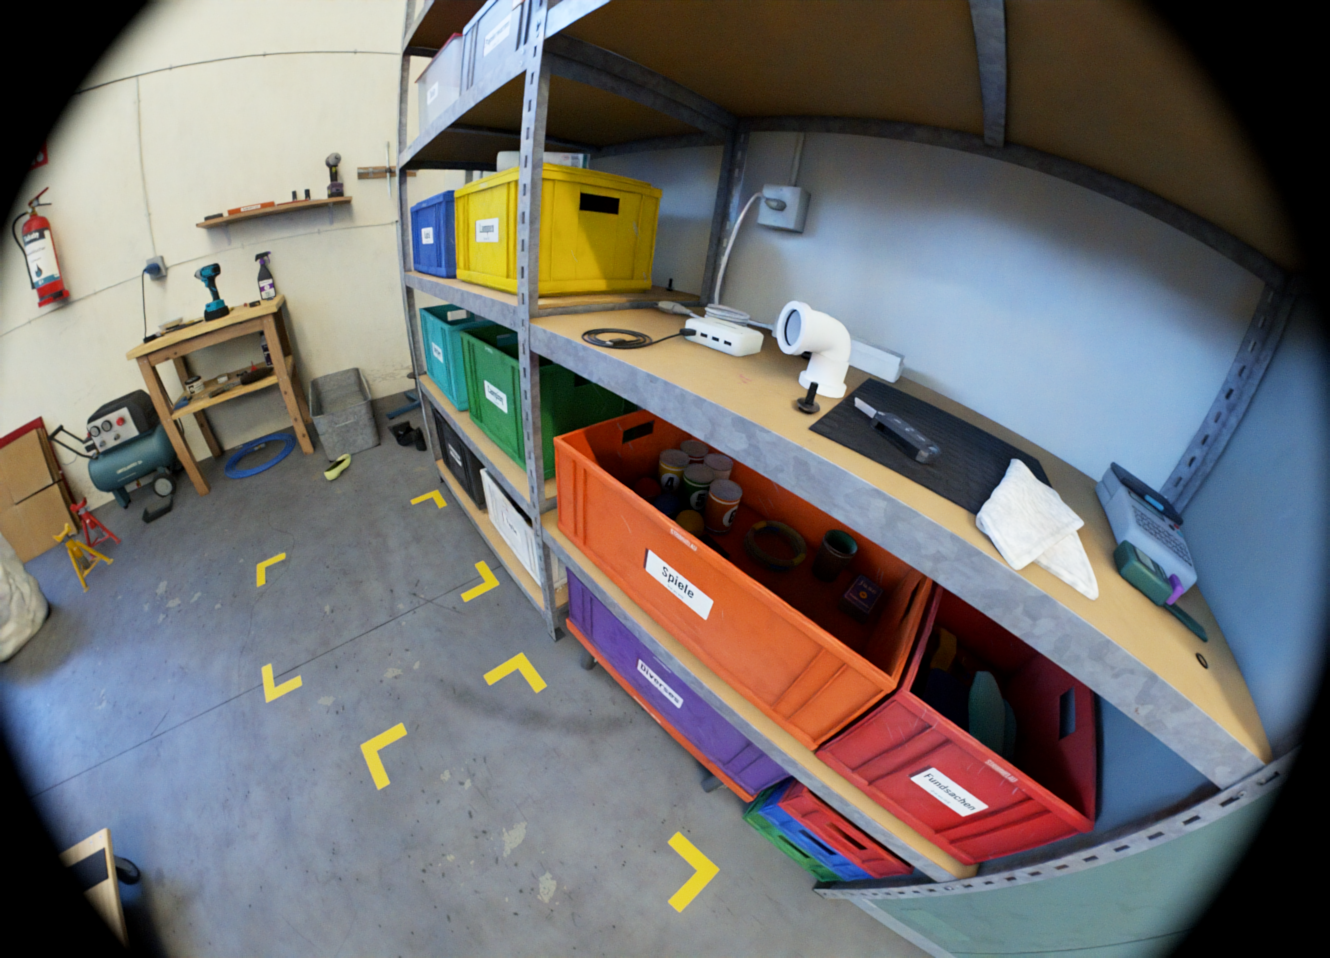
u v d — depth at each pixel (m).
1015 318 0.431
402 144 0.789
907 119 0.373
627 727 0.855
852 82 0.327
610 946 0.436
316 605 0.945
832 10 0.193
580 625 0.888
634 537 0.561
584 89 0.450
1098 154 0.191
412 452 1.712
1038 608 0.177
